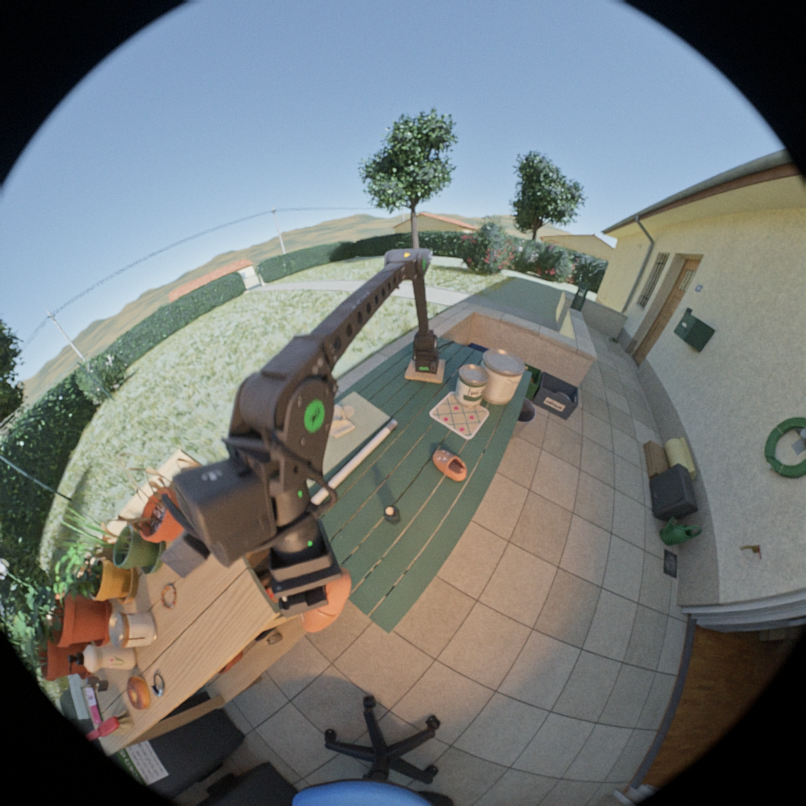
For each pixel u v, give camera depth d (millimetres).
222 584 219
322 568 137
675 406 1017
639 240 1809
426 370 831
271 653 342
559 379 1562
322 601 119
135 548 146
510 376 610
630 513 803
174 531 216
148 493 245
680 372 997
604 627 390
